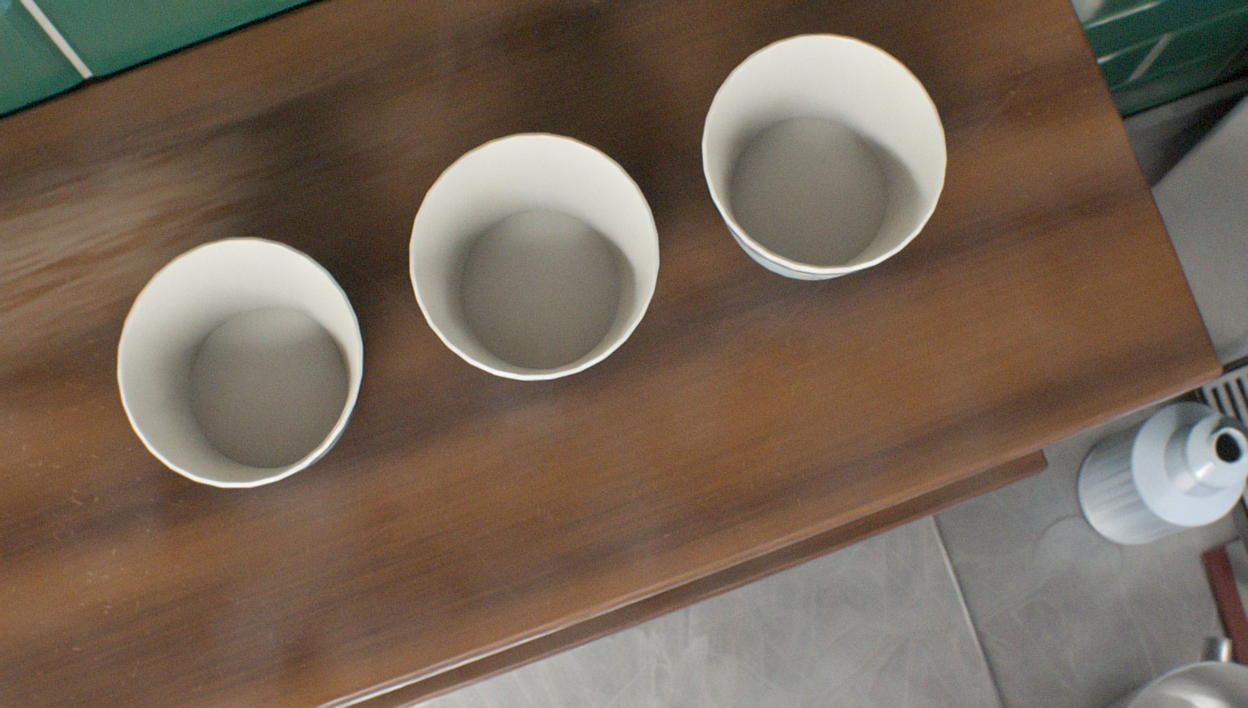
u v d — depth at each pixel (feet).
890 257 2.167
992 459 2.127
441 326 1.977
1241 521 4.663
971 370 2.143
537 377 1.957
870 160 2.177
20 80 2.142
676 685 4.612
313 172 2.183
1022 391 2.139
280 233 2.170
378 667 2.082
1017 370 2.144
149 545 2.105
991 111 2.198
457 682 2.984
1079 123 2.196
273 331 2.139
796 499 2.117
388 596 2.096
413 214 2.174
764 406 2.136
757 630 4.637
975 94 2.202
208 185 2.180
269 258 2.012
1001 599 4.703
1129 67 4.167
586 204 2.117
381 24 2.215
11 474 2.119
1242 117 3.858
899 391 2.139
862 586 4.656
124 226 2.171
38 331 2.149
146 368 2.014
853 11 2.220
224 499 2.115
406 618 2.092
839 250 2.158
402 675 2.081
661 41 2.212
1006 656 4.677
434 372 2.142
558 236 2.160
